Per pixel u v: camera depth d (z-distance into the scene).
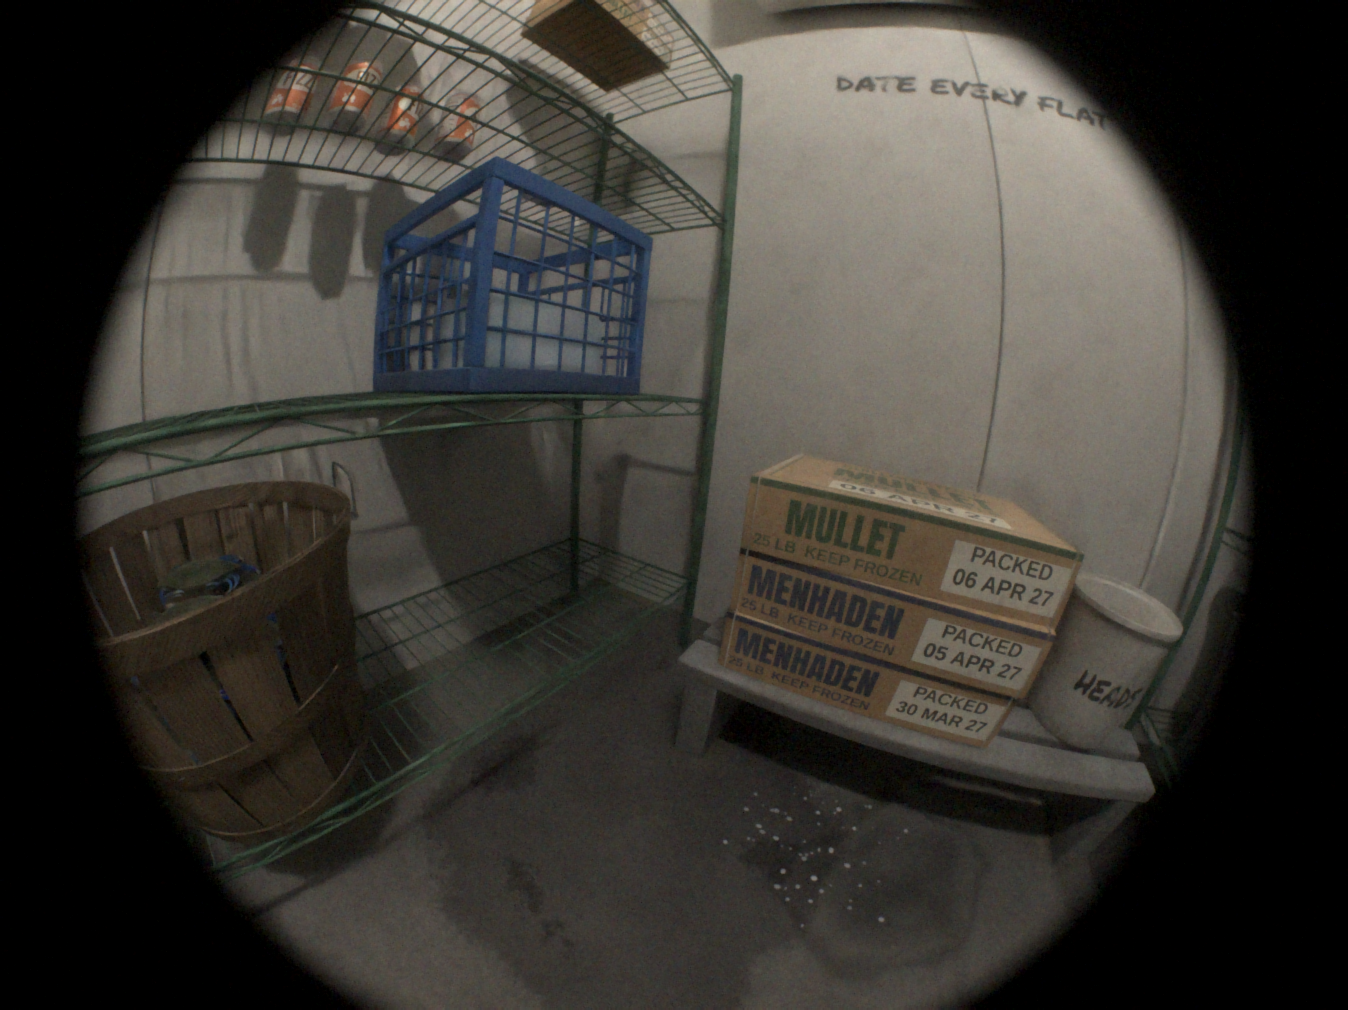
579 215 0.437
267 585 0.197
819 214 0.709
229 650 0.162
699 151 0.805
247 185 0.249
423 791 0.476
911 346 0.685
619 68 0.542
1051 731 0.375
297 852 0.273
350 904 0.242
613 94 0.768
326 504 0.412
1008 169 0.439
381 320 0.498
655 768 0.616
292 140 0.270
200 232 0.218
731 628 0.571
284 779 0.205
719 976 0.259
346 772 0.295
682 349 0.974
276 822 0.190
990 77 0.350
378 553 0.656
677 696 0.808
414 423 0.672
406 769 0.348
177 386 0.271
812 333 0.794
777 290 0.811
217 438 0.352
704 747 0.632
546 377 0.472
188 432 0.141
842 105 0.583
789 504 0.493
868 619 0.463
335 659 0.299
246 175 0.238
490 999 0.189
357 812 0.284
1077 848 0.249
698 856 0.448
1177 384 0.333
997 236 0.513
